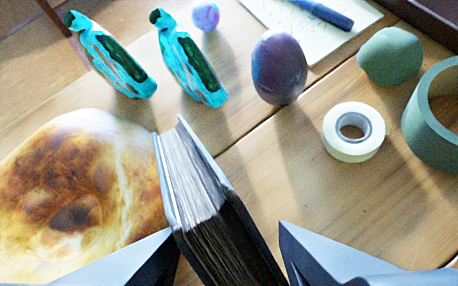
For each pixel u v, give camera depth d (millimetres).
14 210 339
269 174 337
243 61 401
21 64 1471
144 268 93
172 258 120
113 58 325
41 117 415
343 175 324
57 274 291
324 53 382
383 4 393
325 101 361
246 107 373
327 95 363
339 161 331
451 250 283
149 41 439
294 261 112
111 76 367
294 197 323
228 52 410
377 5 403
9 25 1594
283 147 346
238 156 350
